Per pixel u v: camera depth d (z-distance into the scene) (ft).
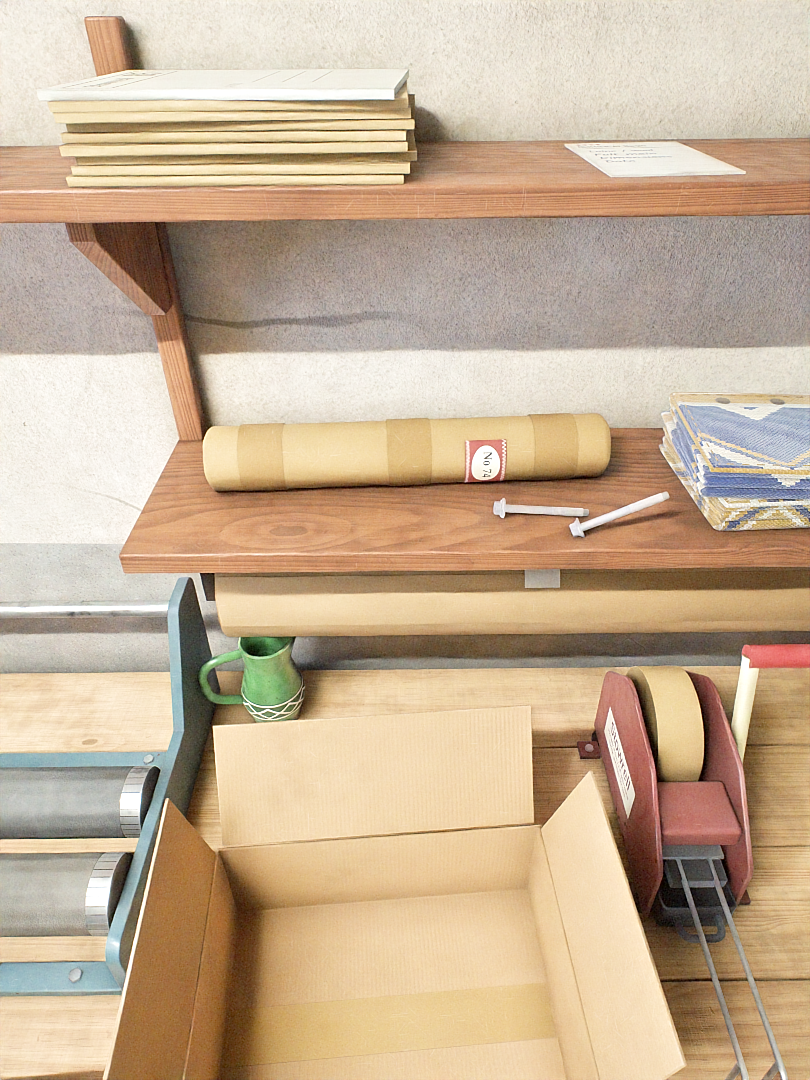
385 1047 2.352
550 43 2.166
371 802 2.483
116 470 3.037
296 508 2.466
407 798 2.489
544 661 3.739
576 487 2.557
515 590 2.701
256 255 2.524
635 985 1.895
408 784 2.484
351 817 2.485
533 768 3.218
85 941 2.639
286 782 2.456
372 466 2.441
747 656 2.572
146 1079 1.796
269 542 2.313
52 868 2.470
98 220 1.805
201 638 3.279
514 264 2.550
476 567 2.303
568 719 3.431
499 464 2.460
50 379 2.792
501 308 2.643
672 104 2.263
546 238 2.499
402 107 1.671
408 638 3.634
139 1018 1.831
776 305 2.642
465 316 2.659
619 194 1.776
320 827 2.482
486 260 2.541
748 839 2.505
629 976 1.924
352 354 2.742
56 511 3.158
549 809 3.055
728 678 3.629
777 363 2.774
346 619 2.751
